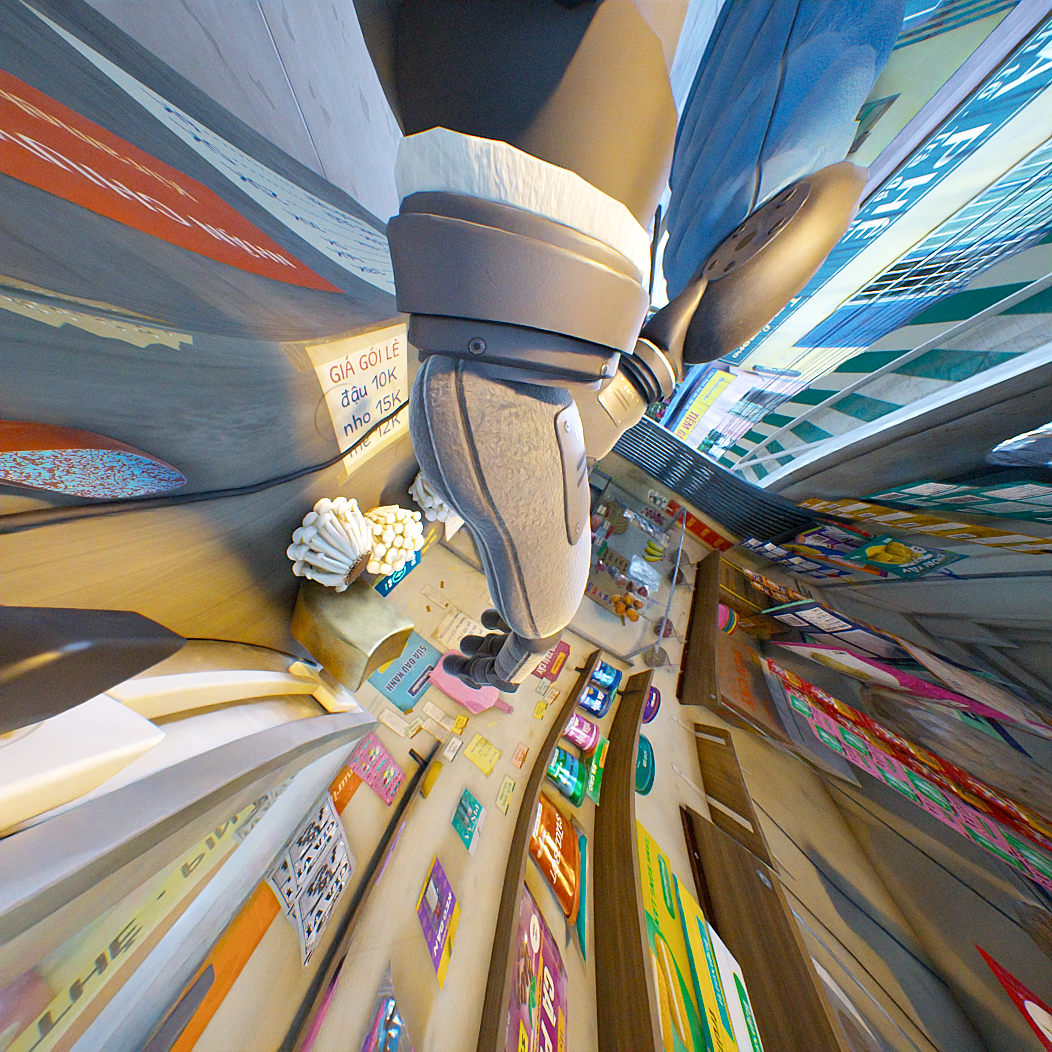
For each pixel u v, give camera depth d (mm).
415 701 1154
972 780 1061
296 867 874
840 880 1183
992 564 1483
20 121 238
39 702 119
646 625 1631
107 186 230
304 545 237
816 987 875
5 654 112
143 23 571
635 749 1007
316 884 864
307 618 277
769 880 935
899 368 2303
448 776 1005
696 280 188
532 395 62
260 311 199
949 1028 1112
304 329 192
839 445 1591
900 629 1592
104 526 170
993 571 1498
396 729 1060
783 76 198
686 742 1253
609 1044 857
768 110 196
